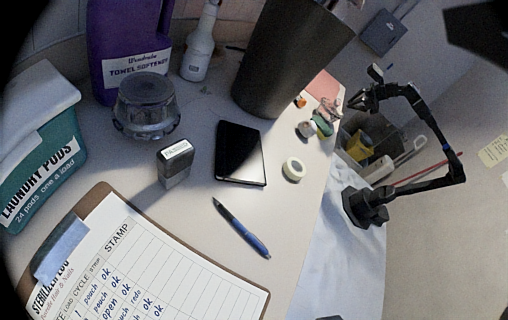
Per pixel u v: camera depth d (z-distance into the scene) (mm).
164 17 238
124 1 141
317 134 583
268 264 274
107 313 130
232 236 271
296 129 534
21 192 94
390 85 459
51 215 142
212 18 308
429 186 511
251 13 641
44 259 104
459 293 571
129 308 147
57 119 115
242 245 271
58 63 175
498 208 598
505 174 621
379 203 628
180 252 216
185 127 333
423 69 1568
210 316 189
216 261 238
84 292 126
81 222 156
